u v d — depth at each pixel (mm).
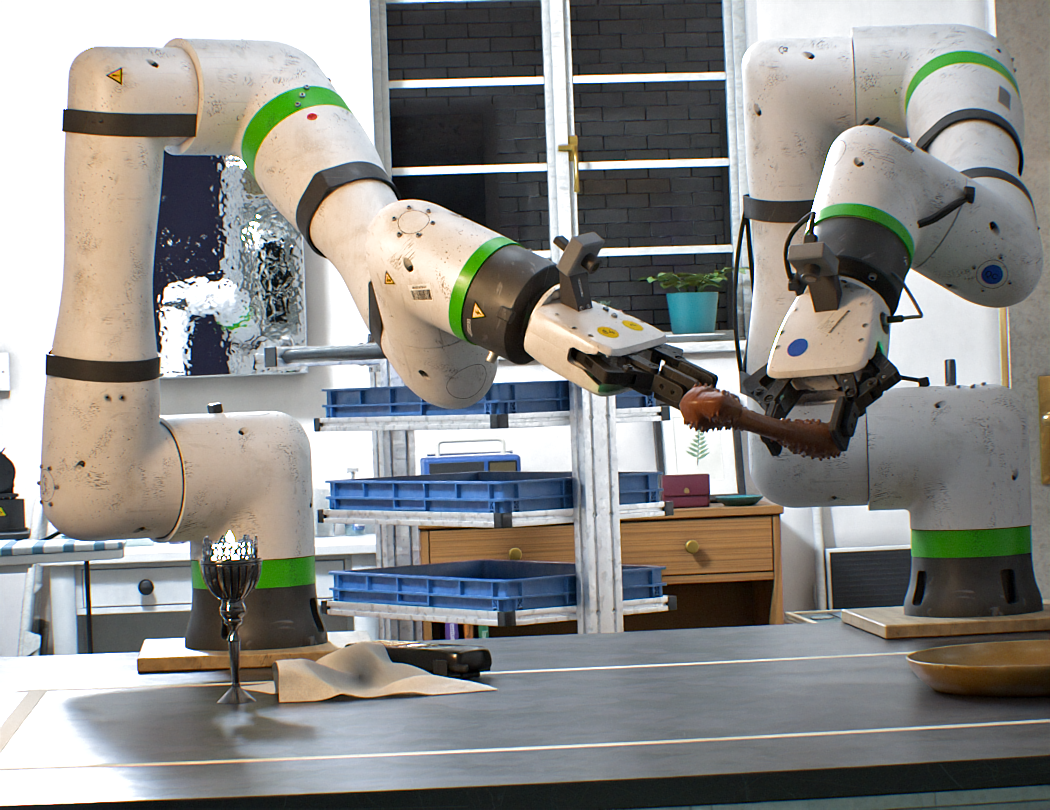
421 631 6491
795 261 2831
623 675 3066
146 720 2797
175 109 3224
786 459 3437
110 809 2245
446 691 2948
